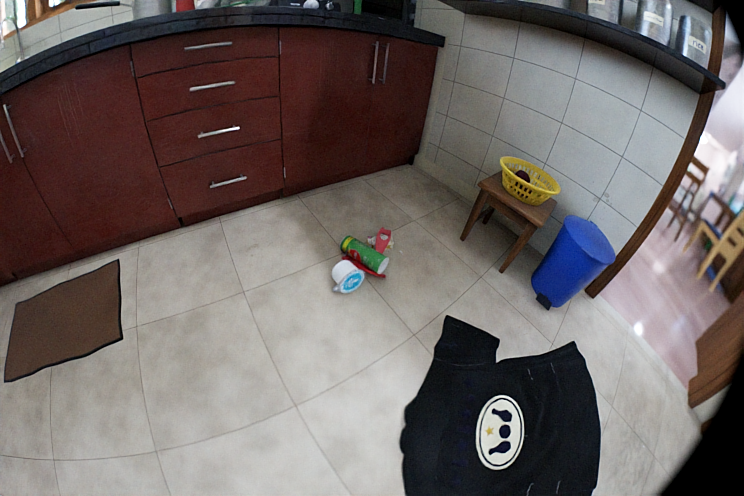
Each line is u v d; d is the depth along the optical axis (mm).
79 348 448
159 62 565
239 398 470
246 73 735
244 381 510
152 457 286
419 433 396
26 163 421
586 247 497
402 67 1040
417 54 1035
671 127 243
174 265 801
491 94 927
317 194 1219
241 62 705
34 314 462
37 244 544
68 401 303
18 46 402
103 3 378
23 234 488
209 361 540
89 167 588
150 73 567
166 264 800
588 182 623
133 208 757
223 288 747
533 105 762
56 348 410
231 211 1071
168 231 944
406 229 1027
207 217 1019
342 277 727
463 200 1232
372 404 475
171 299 683
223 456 339
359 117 1087
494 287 760
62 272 661
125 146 637
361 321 679
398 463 343
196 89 650
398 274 828
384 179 1370
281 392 497
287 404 472
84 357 435
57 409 264
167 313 639
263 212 1087
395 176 1406
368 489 295
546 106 710
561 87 620
